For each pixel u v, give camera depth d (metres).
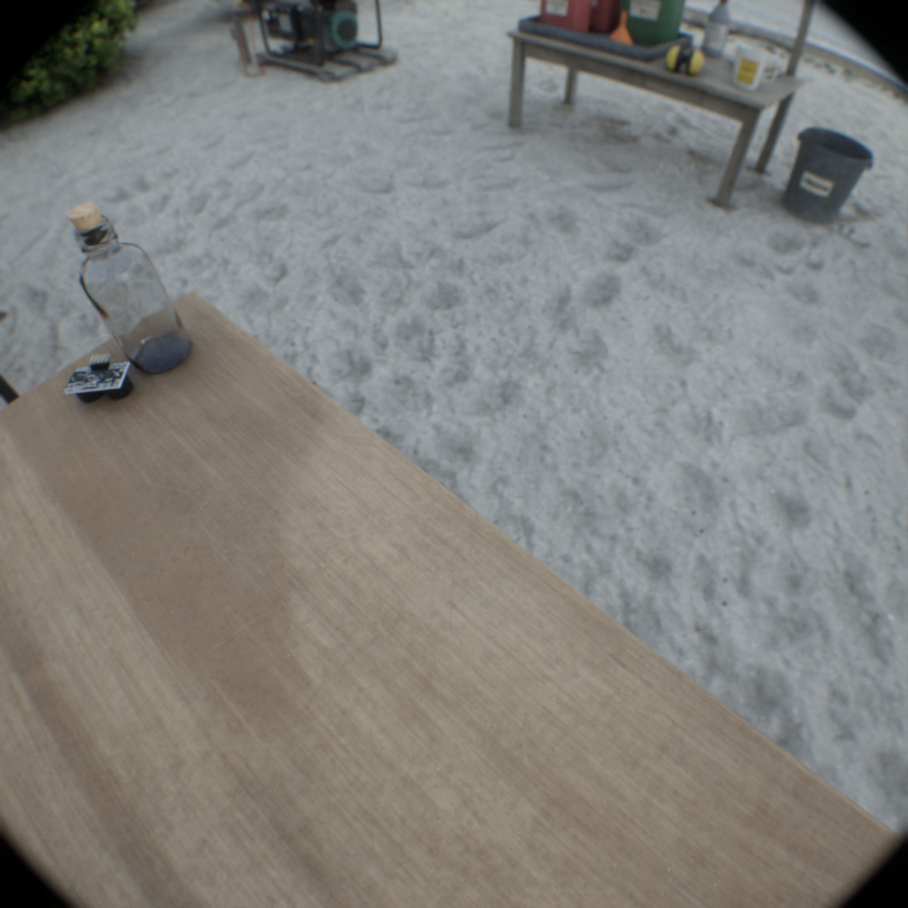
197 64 3.088
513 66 2.027
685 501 1.101
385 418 1.245
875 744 0.800
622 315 1.461
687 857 0.163
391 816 0.174
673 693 0.197
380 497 0.251
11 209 1.997
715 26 1.700
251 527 0.242
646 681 0.200
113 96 2.829
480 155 2.069
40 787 0.173
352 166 2.027
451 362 1.355
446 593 0.222
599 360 1.354
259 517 0.245
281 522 0.243
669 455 1.173
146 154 2.211
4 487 0.256
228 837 0.168
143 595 0.222
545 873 0.163
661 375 1.321
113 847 0.163
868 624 0.929
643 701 0.196
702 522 1.071
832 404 1.263
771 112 2.494
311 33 2.599
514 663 0.205
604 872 0.162
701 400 1.270
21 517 0.245
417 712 0.195
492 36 3.223
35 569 0.228
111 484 0.257
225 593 0.223
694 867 0.161
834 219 1.820
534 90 2.552
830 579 0.988
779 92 1.584
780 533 1.052
